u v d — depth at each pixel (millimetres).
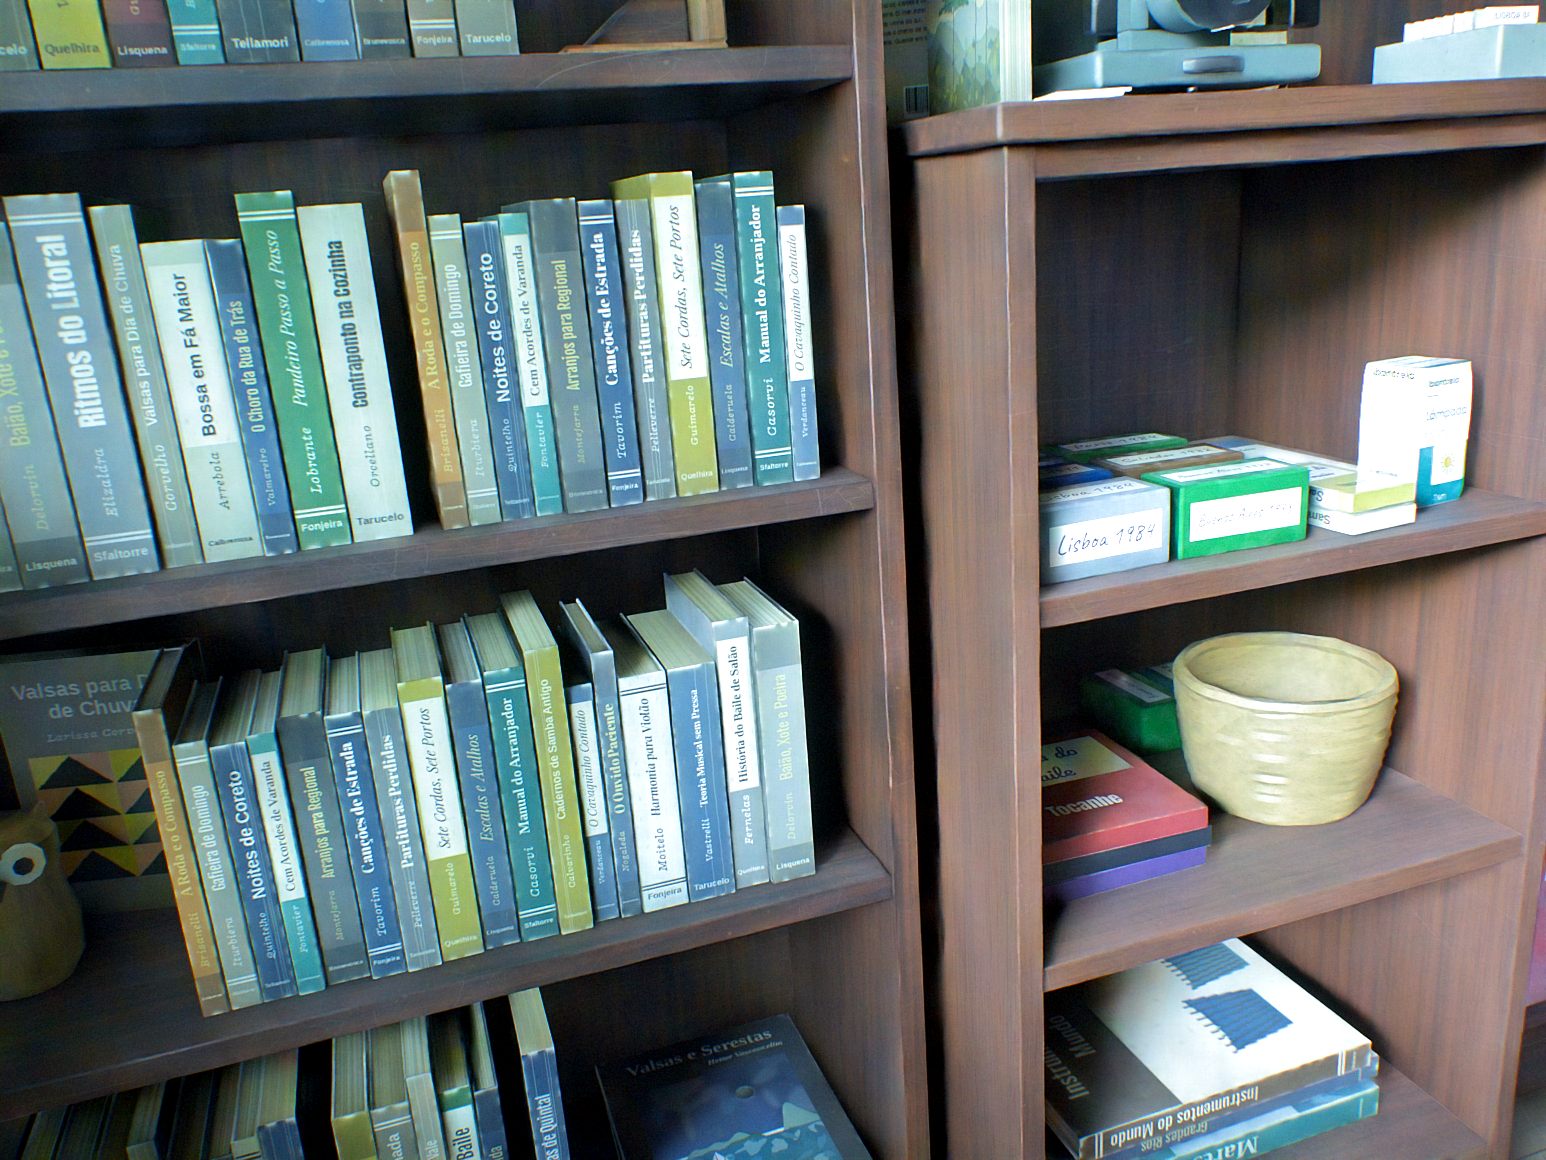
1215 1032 1246
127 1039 871
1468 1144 1191
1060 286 1270
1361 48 1206
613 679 924
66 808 1011
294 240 782
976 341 851
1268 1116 1201
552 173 1084
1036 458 838
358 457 829
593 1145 1258
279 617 1102
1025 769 900
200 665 1007
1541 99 883
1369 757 1121
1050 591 891
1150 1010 1286
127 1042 867
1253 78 934
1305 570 943
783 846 1005
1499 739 1108
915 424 969
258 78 726
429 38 779
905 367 970
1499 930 1142
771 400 909
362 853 893
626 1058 1311
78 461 772
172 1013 897
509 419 856
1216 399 1367
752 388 902
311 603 1108
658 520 872
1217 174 1297
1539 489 1031
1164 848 1064
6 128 769
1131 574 917
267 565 798
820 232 941
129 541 793
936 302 900
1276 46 934
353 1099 966
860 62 833
